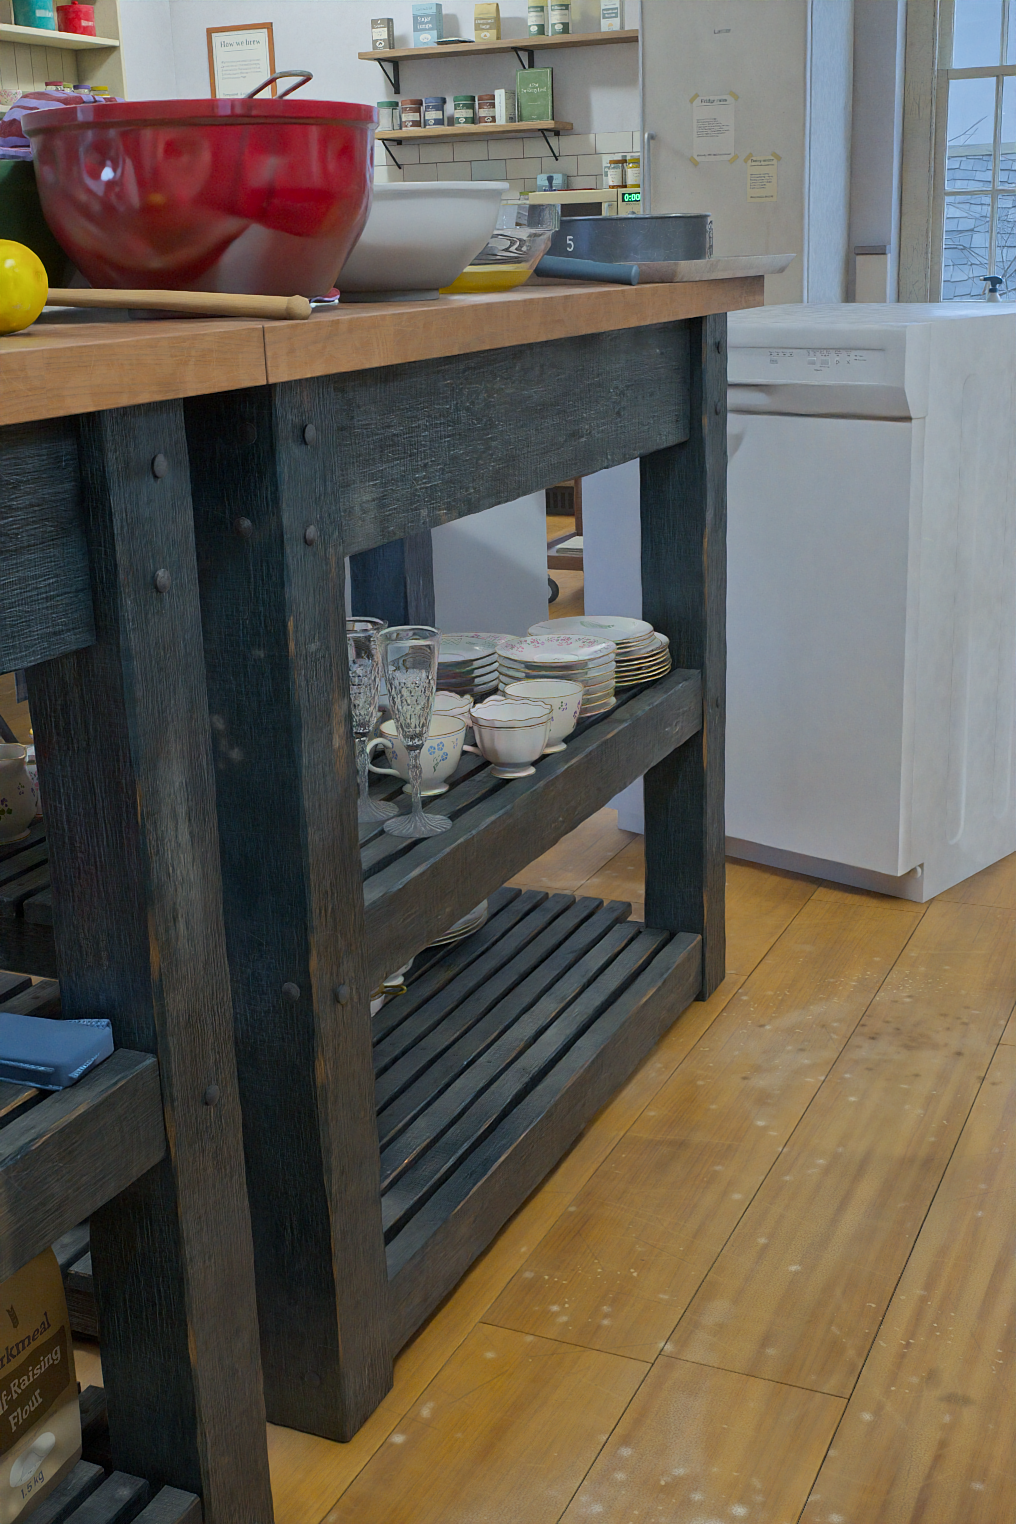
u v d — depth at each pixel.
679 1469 1.491
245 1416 1.372
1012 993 2.394
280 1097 1.458
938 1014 2.337
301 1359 1.529
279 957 1.419
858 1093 2.130
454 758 1.772
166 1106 1.241
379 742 1.754
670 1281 1.760
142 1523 1.303
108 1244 1.302
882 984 2.438
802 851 2.759
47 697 1.183
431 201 1.535
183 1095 1.252
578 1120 1.999
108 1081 1.189
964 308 2.806
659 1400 1.580
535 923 2.425
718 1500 1.453
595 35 6.579
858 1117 2.073
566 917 2.443
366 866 1.585
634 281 1.877
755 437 2.638
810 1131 2.044
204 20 7.428
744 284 2.165
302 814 1.373
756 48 5.921
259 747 1.370
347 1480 1.491
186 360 1.124
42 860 1.631
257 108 1.258
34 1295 1.300
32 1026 1.230
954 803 2.752
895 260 6.618
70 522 1.114
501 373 1.672
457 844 1.641
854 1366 1.618
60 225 1.330
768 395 2.583
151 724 1.178
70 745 1.186
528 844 1.796
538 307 1.613
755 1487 1.466
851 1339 1.658
